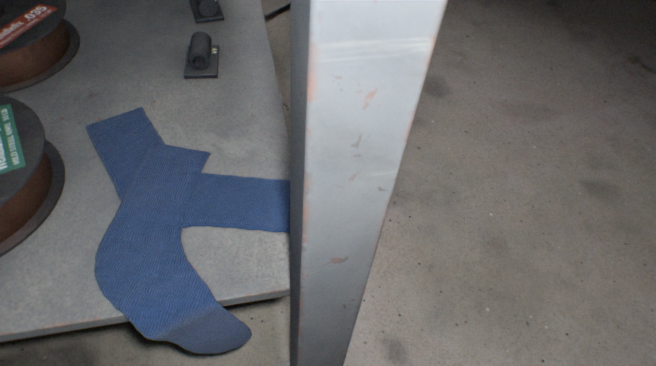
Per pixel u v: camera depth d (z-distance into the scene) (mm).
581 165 914
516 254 767
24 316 384
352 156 211
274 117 564
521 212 826
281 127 554
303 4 164
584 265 761
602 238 799
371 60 171
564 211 834
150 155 504
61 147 511
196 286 407
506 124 982
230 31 683
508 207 832
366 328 667
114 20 683
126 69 609
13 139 441
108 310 392
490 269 745
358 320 675
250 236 449
